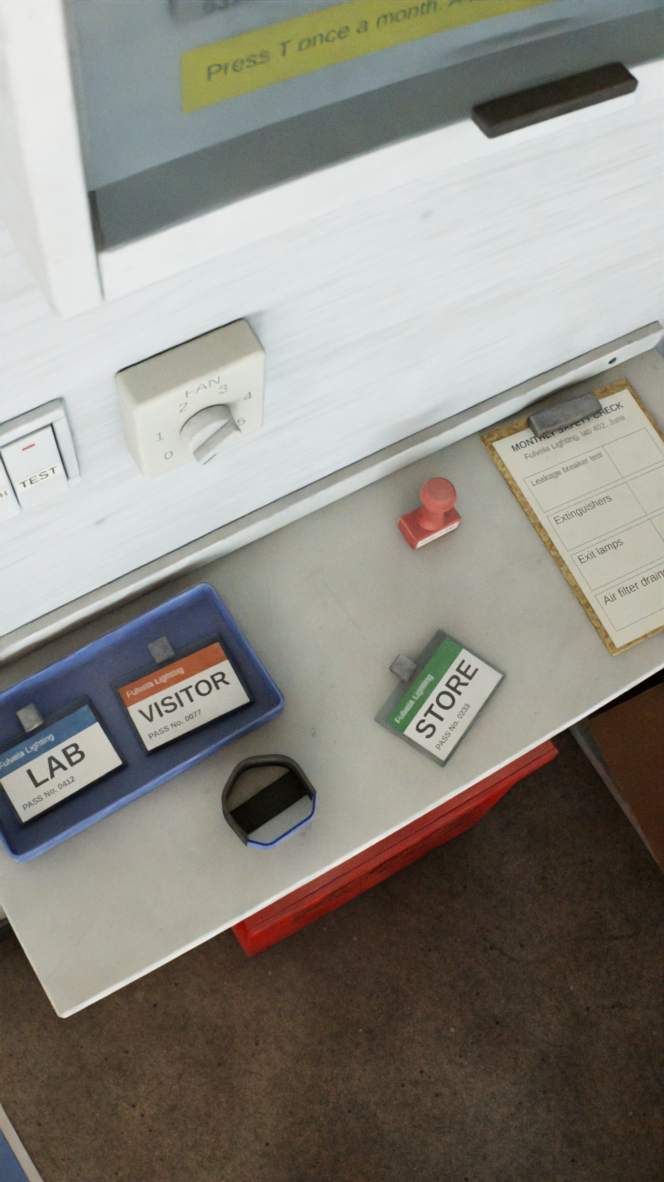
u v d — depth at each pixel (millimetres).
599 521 950
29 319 542
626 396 1006
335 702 864
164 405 626
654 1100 1725
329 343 731
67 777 808
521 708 879
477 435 976
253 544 911
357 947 1783
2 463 616
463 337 832
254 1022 1716
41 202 349
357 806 833
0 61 297
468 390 921
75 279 392
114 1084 1650
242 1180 1611
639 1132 1701
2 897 775
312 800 817
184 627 872
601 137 687
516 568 928
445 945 1799
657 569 937
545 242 772
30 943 764
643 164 747
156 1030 1693
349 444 884
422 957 1788
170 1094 1654
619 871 1880
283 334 690
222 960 1751
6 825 794
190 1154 1619
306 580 903
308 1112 1667
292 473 871
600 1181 1662
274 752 843
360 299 705
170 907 787
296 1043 1710
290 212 429
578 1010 1776
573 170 706
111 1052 1670
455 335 822
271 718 845
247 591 893
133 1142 1616
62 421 619
